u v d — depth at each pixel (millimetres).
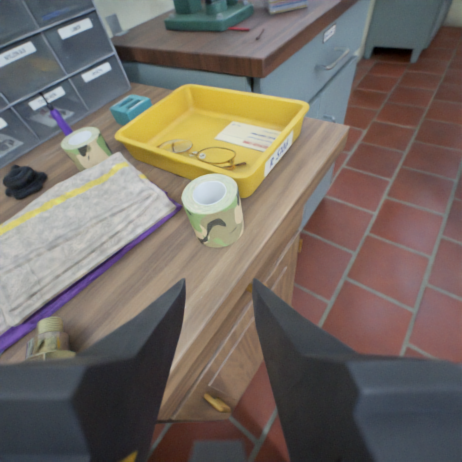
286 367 79
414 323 889
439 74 1885
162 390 91
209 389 428
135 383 68
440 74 1882
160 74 523
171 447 782
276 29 436
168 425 820
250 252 236
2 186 373
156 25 586
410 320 897
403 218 1159
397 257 1049
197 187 225
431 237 1080
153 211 263
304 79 540
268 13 505
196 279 228
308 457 67
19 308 216
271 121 346
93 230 249
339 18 558
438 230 1095
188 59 448
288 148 313
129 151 342
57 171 374
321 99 668
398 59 2126
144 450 77
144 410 75
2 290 222
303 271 1077
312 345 72
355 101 1825
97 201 267
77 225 250
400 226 1136
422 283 970
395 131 1550
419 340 854
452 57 2018
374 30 2051
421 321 889
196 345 204
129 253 258
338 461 51
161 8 656
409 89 1816
